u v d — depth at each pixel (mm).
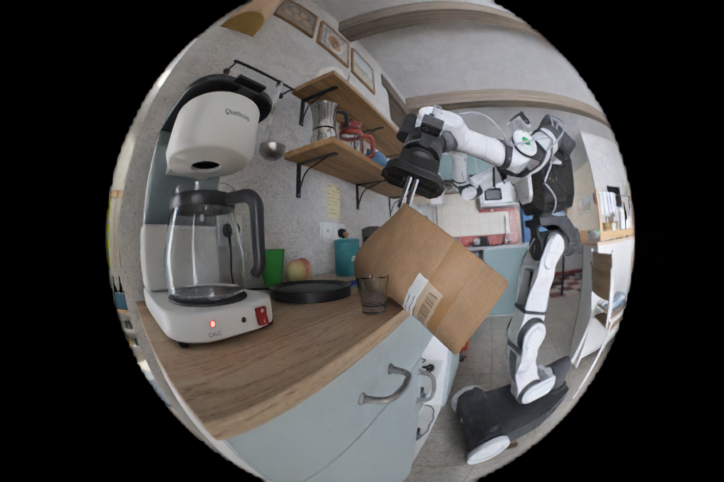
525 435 519
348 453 208
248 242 638
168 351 143
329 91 810
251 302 262
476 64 1555
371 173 1050
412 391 456
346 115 847
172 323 165
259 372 164
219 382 129
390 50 1512
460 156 967
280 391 139
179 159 220
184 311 180
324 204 992
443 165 3254
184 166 245
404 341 410
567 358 705
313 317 351
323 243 957
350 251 863
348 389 235
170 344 162
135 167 265
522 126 754
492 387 1200
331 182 1045
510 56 1253
